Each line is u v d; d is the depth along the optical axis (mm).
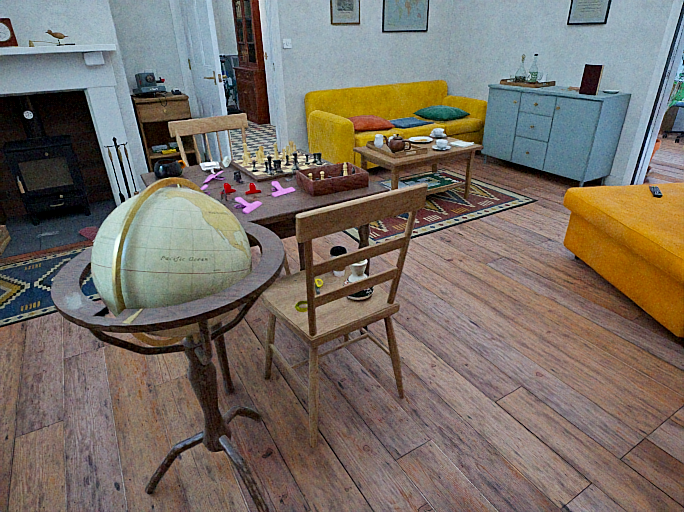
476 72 4863
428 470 1408
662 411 1602
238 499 1331
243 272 997
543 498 1315
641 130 3547
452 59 5116
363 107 4589
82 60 2994
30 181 3392
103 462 1453
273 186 1722
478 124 4630
